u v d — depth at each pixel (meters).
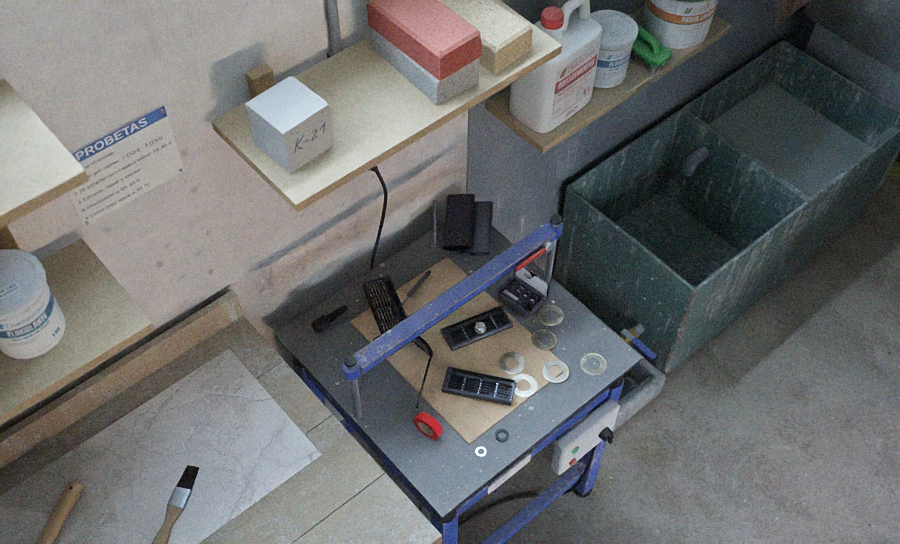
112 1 1.533
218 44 1.731
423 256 2.463
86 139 1.673
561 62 2.168
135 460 2.032
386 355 2.061
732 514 2.866
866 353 3.181
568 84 2.250
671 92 3.056
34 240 1.741
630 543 2.815
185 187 1.907
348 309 2.371
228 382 2.138
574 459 2.421
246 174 2.000
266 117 1.666
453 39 1.750
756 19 3.124
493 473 2.127
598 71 2.382
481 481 2.116
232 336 2.208
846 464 2.957
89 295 1.699
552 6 2.327
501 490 2.907
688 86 3.110
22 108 1.425
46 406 2.015
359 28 1.943
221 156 1.918
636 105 2.954
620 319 3.102
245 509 1.972
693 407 3.067
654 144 3.130
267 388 2.132
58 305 1.645
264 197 2.085
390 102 1.829
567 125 2.350
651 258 2.784
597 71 2.384
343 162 1.743
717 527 2.843
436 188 2.517
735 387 3.108
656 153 3.185
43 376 1.607
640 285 2.905
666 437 3.008
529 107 2.290
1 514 1.964
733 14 2.992
